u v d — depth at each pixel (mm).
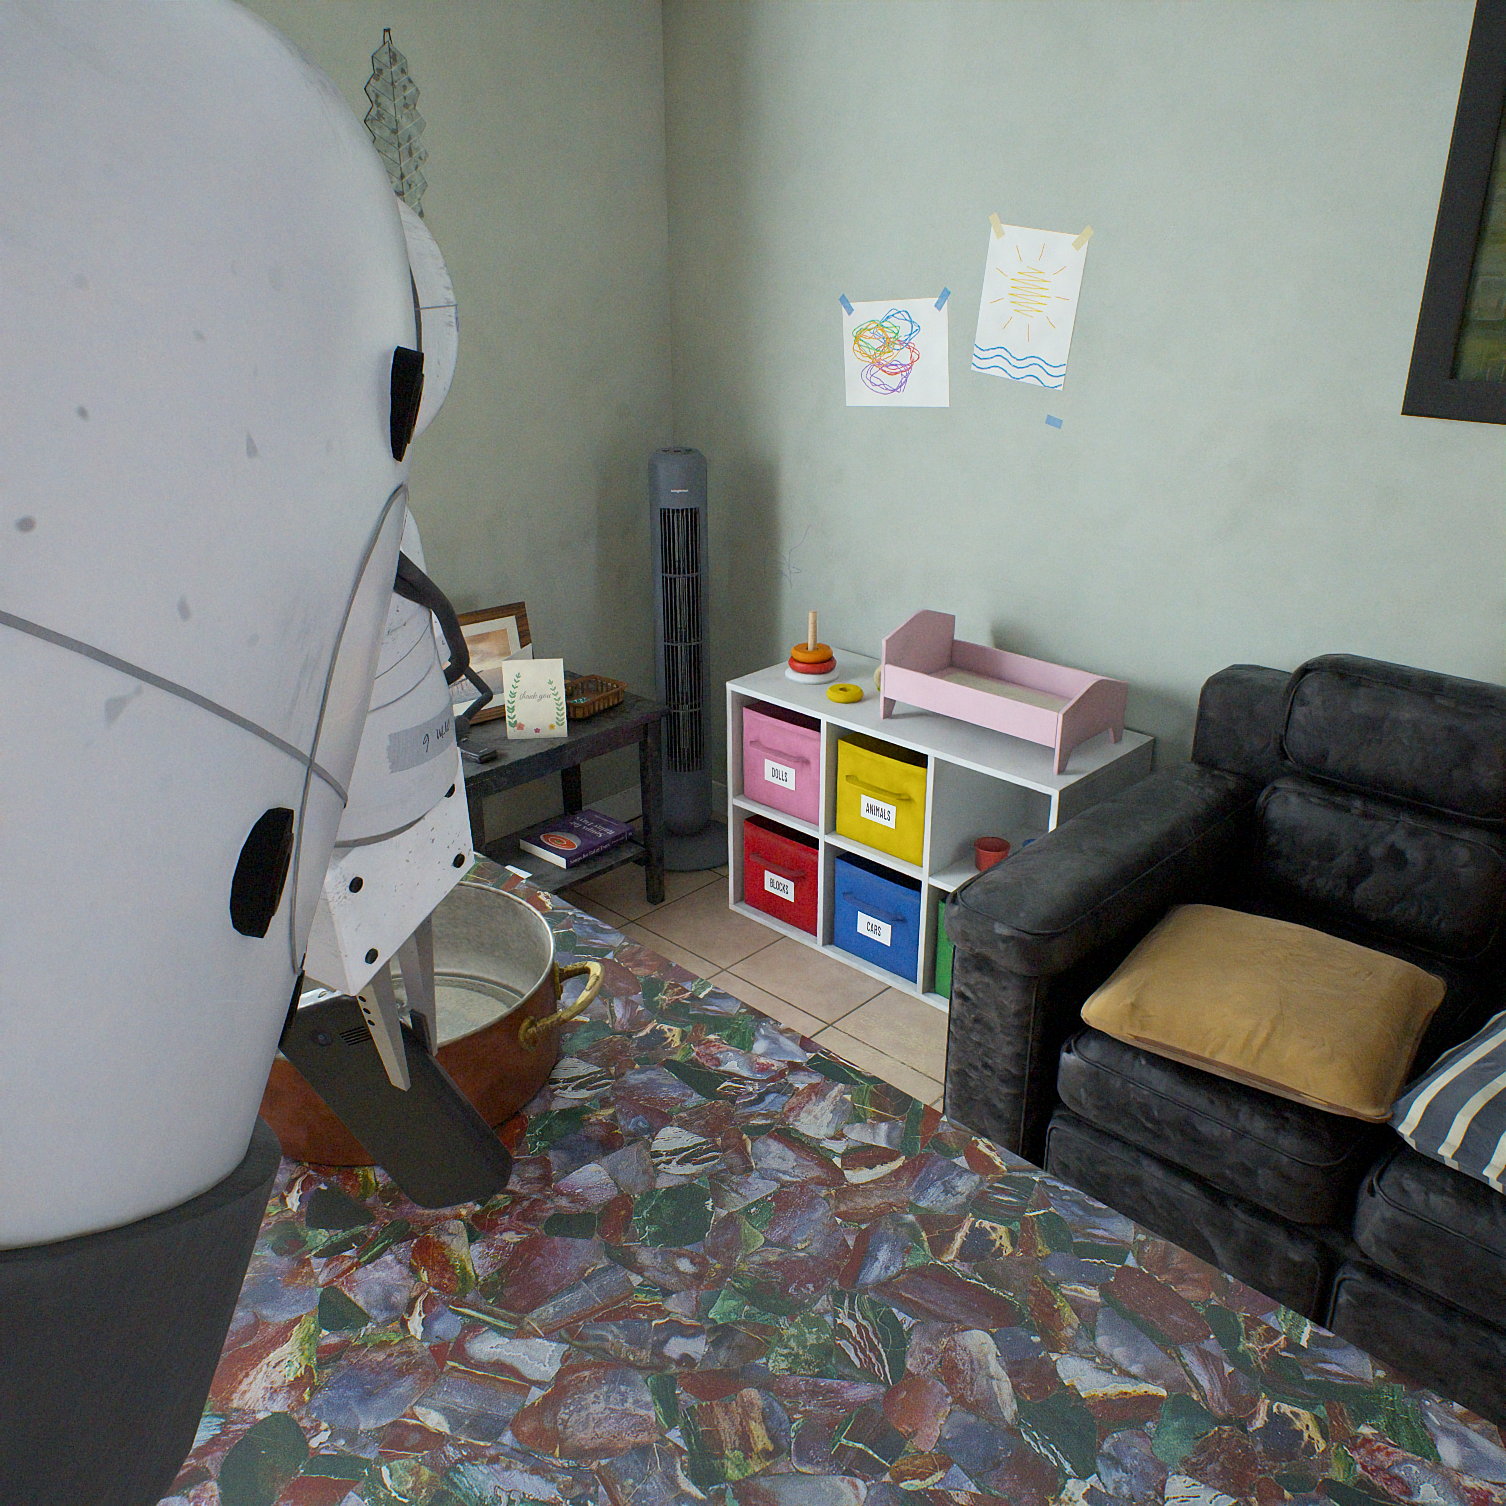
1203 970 1828
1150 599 2551
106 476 58
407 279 92
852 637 3115
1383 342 2137
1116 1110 1811
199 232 64
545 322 2980
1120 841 2060
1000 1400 802
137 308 60
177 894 65
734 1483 750
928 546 2886
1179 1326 854
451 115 2686
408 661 432
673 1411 795
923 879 2666
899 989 2802
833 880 2902
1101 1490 746
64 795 57
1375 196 2087
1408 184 2051
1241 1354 834
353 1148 985
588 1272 898
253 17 79
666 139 3086
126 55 65
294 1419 791
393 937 516
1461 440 2098
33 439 56
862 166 2732
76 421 57
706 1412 794
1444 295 2033
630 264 3110
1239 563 2407
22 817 56
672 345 3260
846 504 3014
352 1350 838
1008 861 2002
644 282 3154
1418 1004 1816
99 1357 65
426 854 519
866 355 2857
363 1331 852
